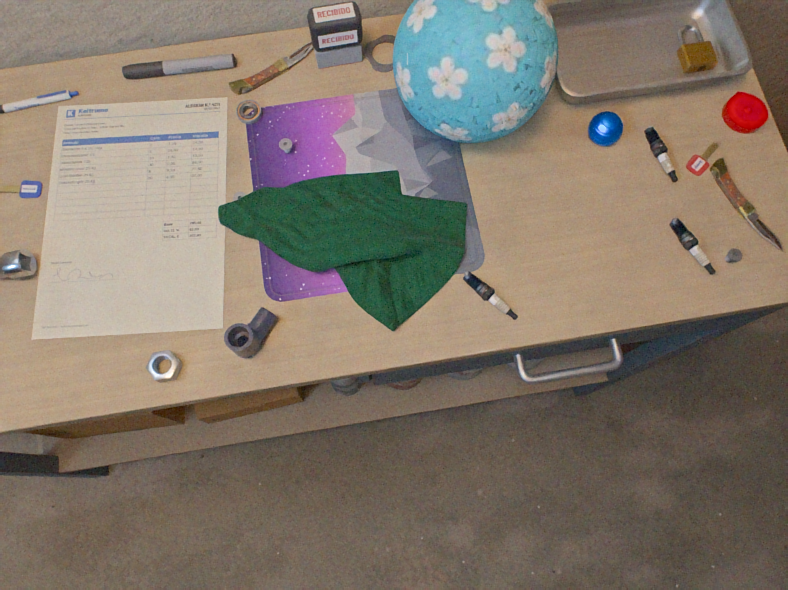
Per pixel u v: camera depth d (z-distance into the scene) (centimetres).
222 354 67.0
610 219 71.8
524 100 62.9
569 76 77.3
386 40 78.9
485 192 72.9
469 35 59.1
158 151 74.4
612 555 142.3
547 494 146.3
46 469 120.1
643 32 79.3
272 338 67.5
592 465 148.3
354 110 76.0
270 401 120.0
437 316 68.3
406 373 74.1
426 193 72.6
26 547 142.6
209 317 68.1
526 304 68.7
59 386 65.9
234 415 124.8
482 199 72.6
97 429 117.9
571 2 76.1
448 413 152.0
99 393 65.7
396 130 75.2
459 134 66.4
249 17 78.5
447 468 148.1
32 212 72.0
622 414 152.0
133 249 70.6
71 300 68.8
